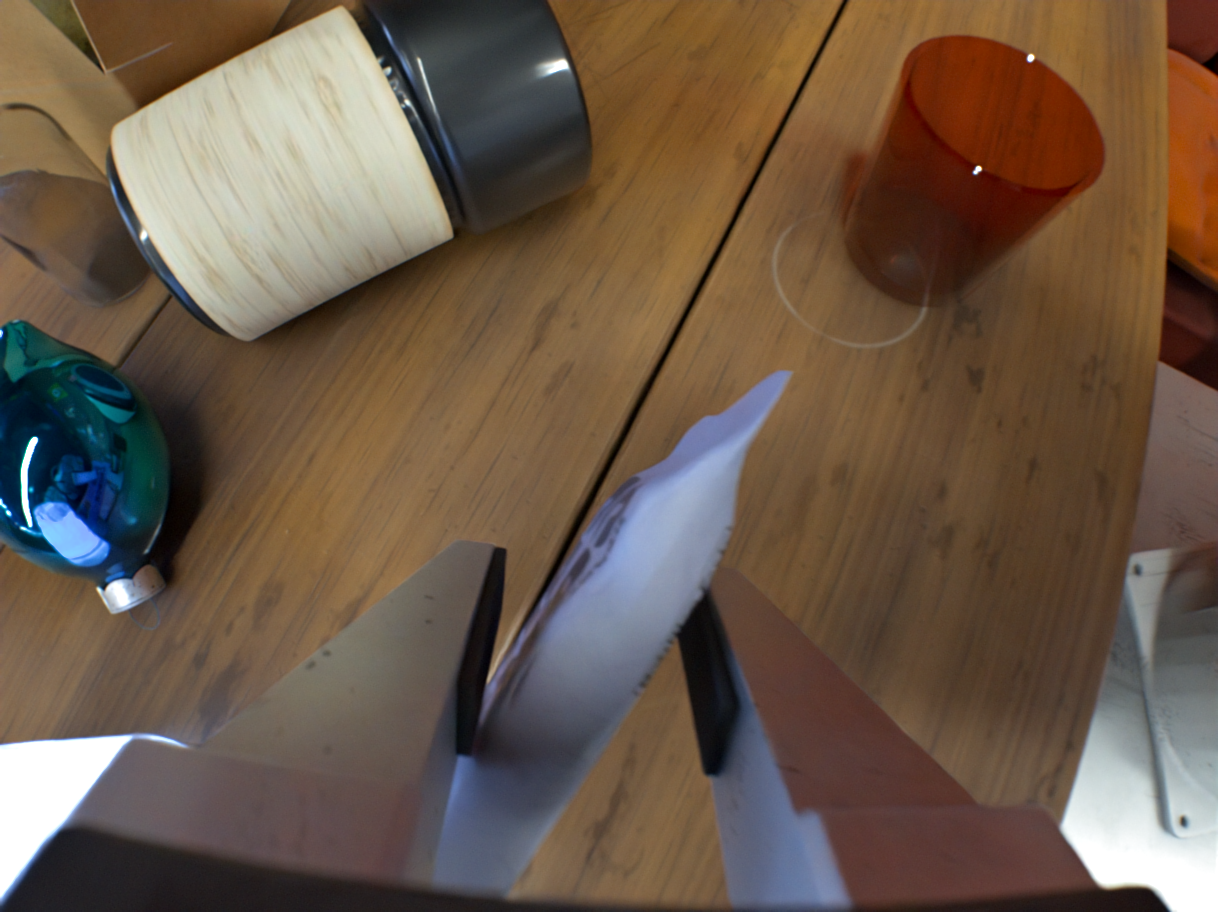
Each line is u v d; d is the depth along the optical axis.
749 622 0.087
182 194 0.148
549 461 0.201
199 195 0.149
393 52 0.153
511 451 0.202
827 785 0.058
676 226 0.229
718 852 0.166
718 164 0.239
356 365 0.210
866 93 0.254
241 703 0.176
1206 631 0.220
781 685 0.073
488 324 0.215
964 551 0.193
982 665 0.182
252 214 0.156
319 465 0.199
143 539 0.169
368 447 0.201
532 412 0.206
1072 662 0.182
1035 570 0.191
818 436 0.204
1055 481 0.200
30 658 0.178
